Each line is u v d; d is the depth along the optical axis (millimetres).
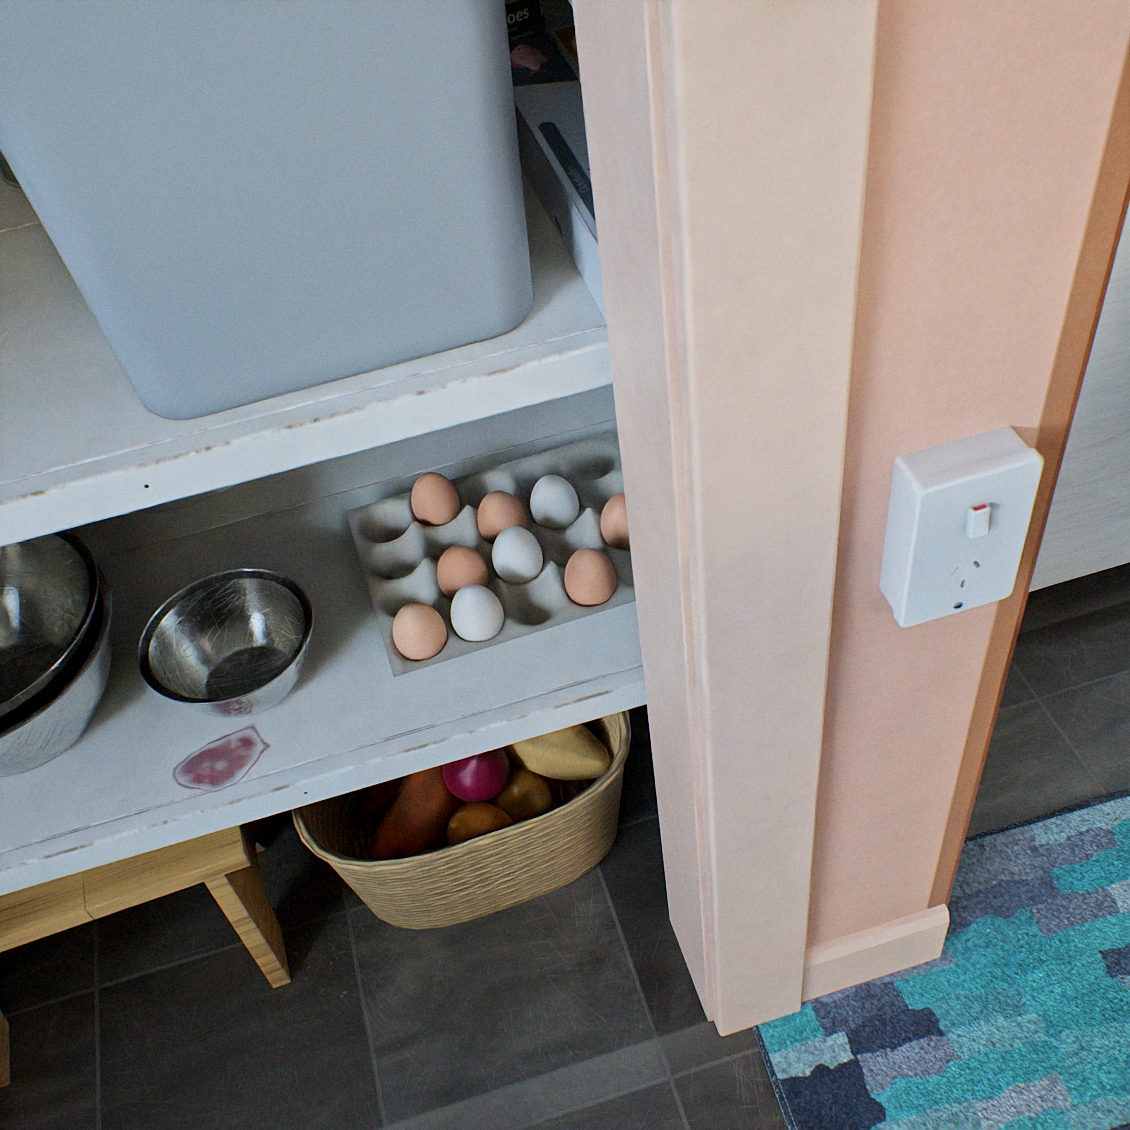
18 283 829
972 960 1144
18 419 723
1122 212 578
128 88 555
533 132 785
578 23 545
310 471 1170
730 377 557
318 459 711
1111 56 514
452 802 1218
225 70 562
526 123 798
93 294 632
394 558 1062
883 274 563
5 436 713
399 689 975
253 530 1121
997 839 1224
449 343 713
